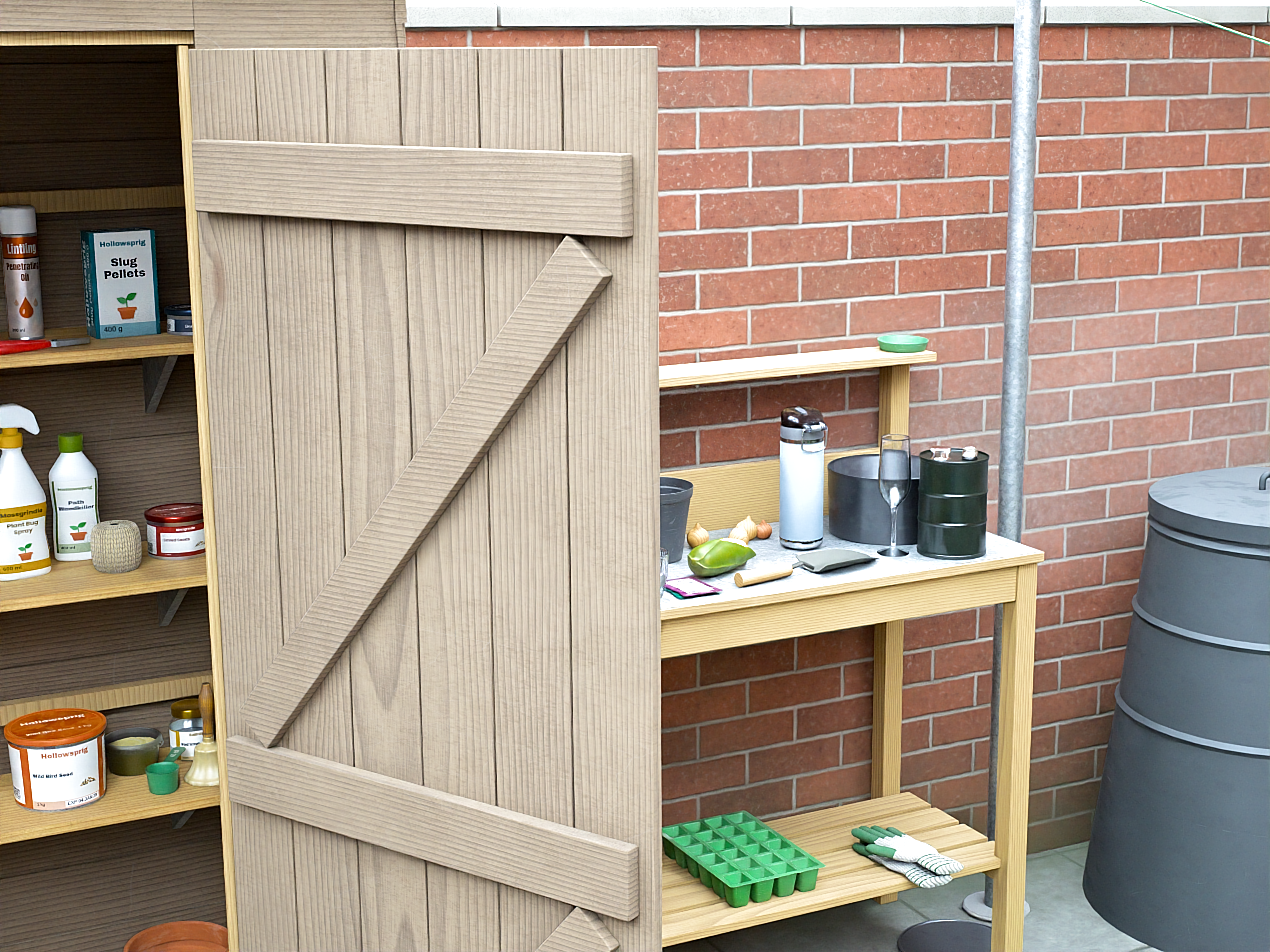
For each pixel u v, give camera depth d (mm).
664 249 3651
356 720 2252
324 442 2199
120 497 3219
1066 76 3988
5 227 2917
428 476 2092
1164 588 3891
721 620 3298
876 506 3603
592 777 2061
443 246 2044
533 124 1947
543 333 1965
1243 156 4241
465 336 2049
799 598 3347
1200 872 3832
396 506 2127
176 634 3308
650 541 1959
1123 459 4255
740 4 3614
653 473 1945
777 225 3751
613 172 1877
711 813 3948
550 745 2087
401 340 2103
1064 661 4292
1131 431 4250
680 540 3509
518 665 2092
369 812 2239
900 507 3599
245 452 2277
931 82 3845
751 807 3989
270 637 2311
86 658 3241
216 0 2245
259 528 2287
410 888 2252
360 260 2116
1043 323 4085
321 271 2152
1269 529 3705
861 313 3876
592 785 2063
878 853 3644
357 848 2295
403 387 2114
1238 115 4213
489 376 2016
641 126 1873
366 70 2060
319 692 2280
